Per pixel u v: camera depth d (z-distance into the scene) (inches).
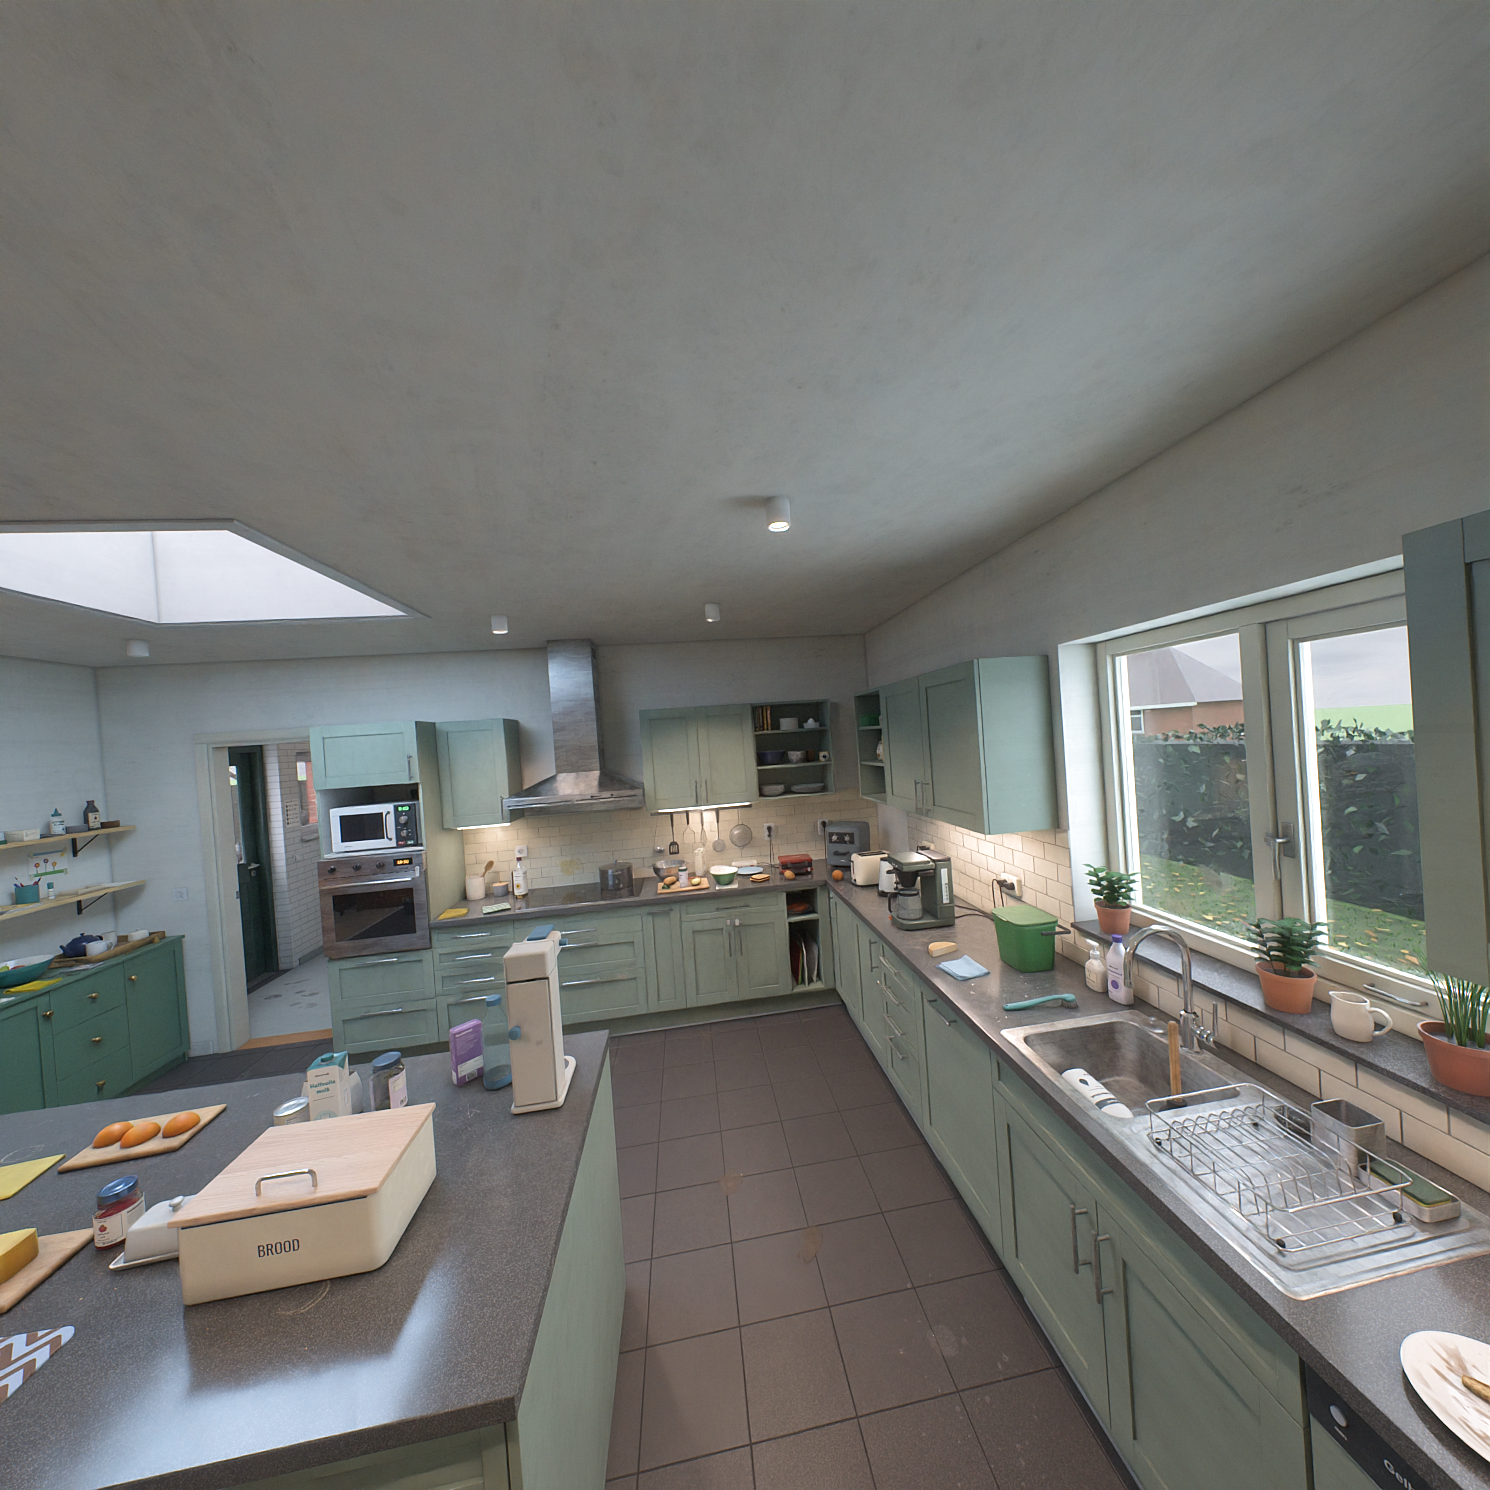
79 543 93.79
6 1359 37.45
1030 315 41.90
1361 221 35.65
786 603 127.28
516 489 63.65
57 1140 60.53
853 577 109.70
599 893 147.51
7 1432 33.31
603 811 161.75
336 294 35.74
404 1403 33.37
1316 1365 32.94
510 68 24.62
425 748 137.31
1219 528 59.47
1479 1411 29.35
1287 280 40.21
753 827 168.07
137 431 48.29
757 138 28.21
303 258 33.07
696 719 153.35
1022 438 60.14
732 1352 66.69
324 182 28.86
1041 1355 64.11
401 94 25.30
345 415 48.10
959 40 24.75
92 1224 48.62
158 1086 133.41
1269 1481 37.17
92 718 142.34
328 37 23.15
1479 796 32.43
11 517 61.93
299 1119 56.13
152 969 136.87
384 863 131.00
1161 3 23.95
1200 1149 44.21
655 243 33.70
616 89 25.69
